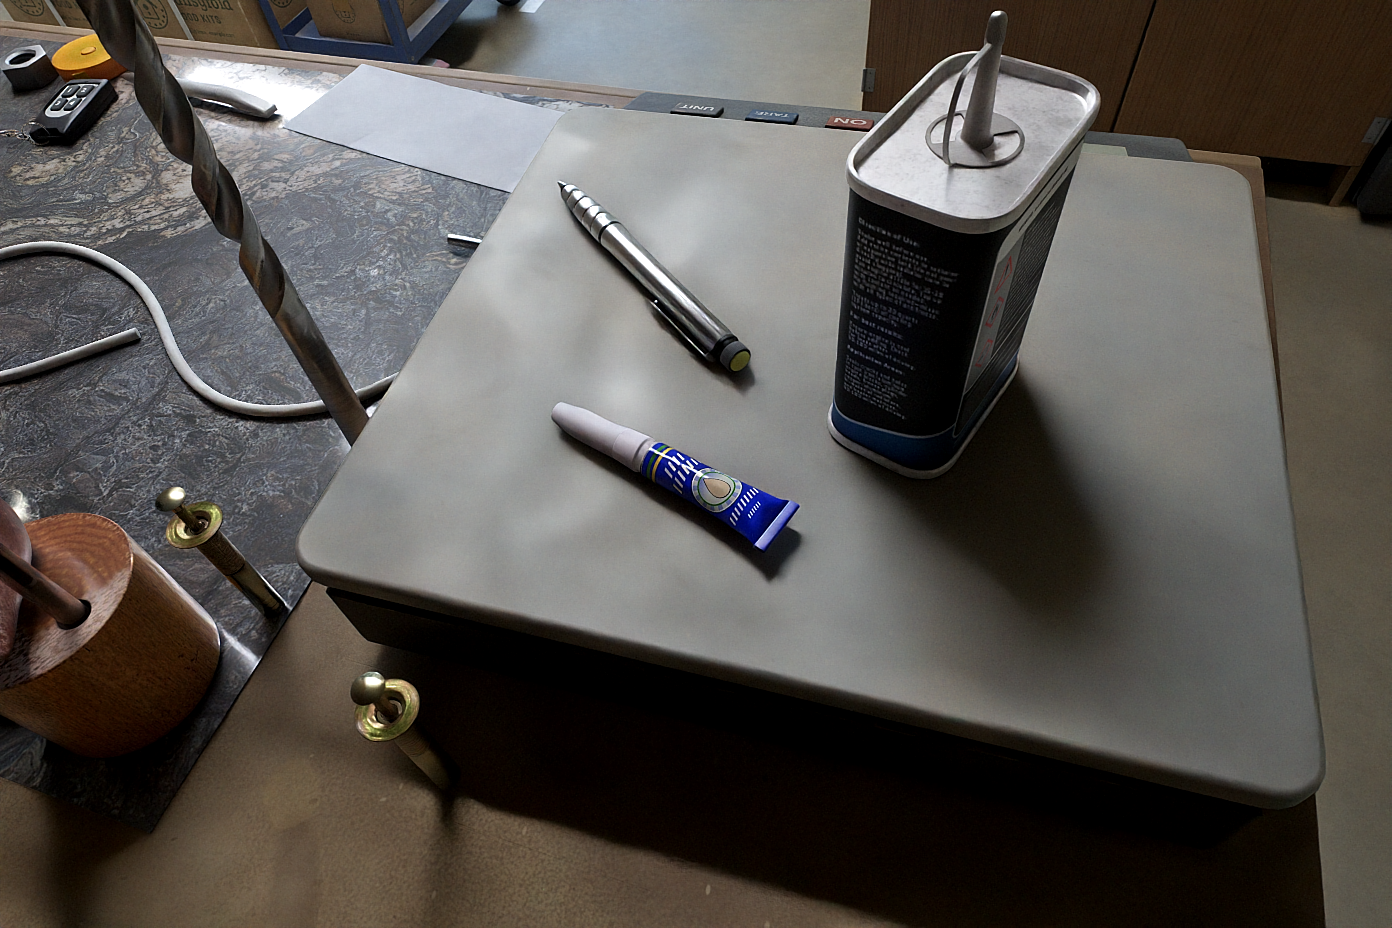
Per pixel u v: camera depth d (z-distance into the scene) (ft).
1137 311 1.118
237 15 6.878
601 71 7.409
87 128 1.947
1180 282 1.143
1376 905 3.388
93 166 1.860
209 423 1.396
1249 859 0.921
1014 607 0.890
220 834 1.015
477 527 0.996
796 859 0.953
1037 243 0.851
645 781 1.015
